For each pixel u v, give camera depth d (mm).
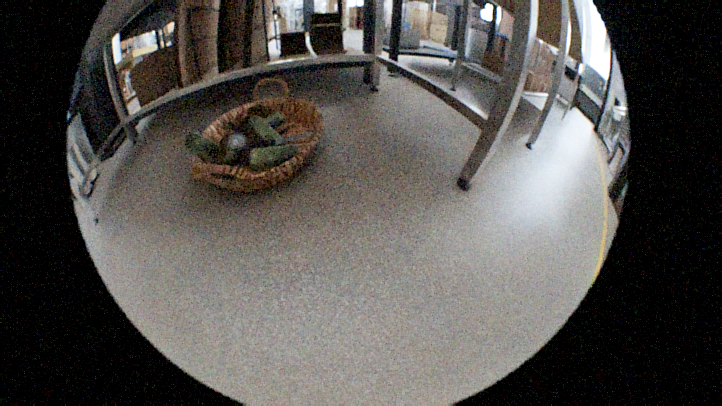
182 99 648
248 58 713
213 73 811
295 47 945
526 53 158
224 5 540
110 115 401
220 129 509
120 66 526
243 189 351
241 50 1003
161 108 605
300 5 8345
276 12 5106
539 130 438
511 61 194
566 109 775
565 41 178
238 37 872
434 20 4995
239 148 404
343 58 722
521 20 136
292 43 952
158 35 659
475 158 333
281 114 570
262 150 398
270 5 946
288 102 611
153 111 583
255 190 377
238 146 427
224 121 531
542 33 635
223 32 640
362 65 876
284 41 927
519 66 181
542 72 1400
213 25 818
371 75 821
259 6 653
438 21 5040
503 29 1581
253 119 457
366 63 875
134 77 442
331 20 868
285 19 6486
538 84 608
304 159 414
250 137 501
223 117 522
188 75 671
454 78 908
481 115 307
